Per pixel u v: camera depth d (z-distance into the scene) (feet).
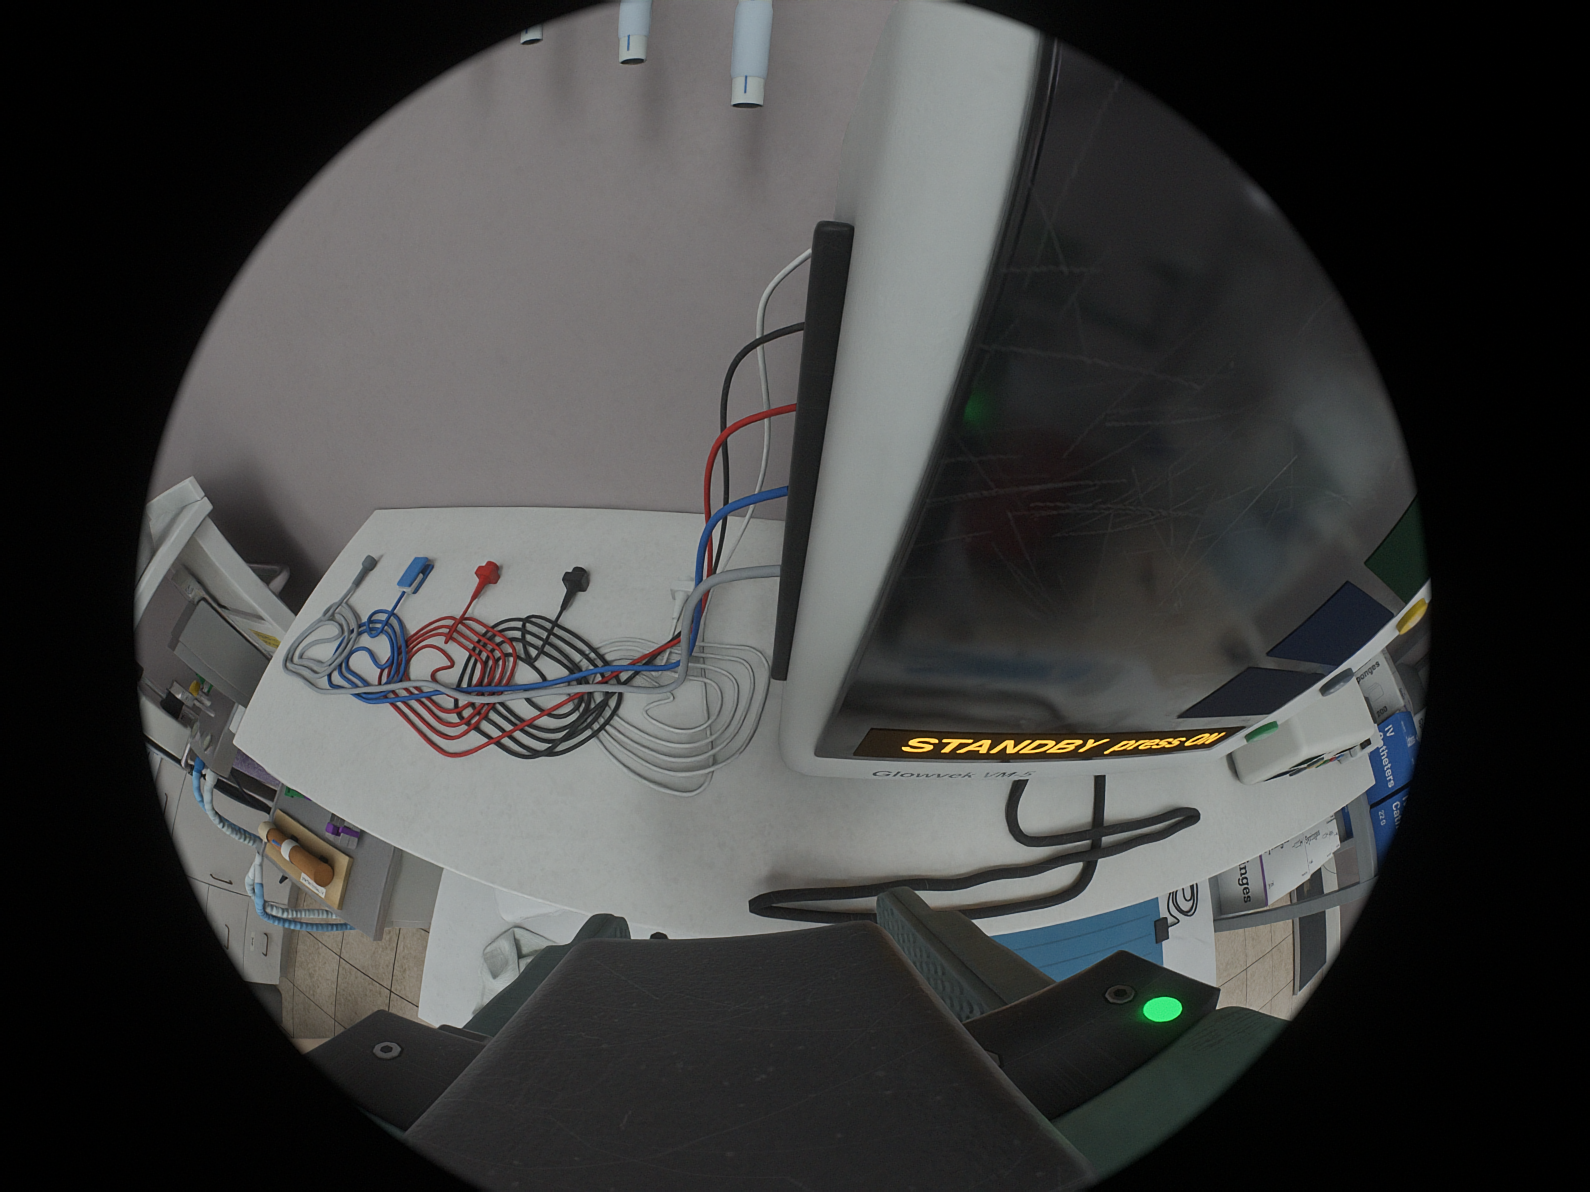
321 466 0.812
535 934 1.235
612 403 0.759
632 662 0.695
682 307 0.600
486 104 0.227
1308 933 2.308
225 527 0.981
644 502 0.979
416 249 0.418
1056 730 0.381
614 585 0.838
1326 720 0.464
